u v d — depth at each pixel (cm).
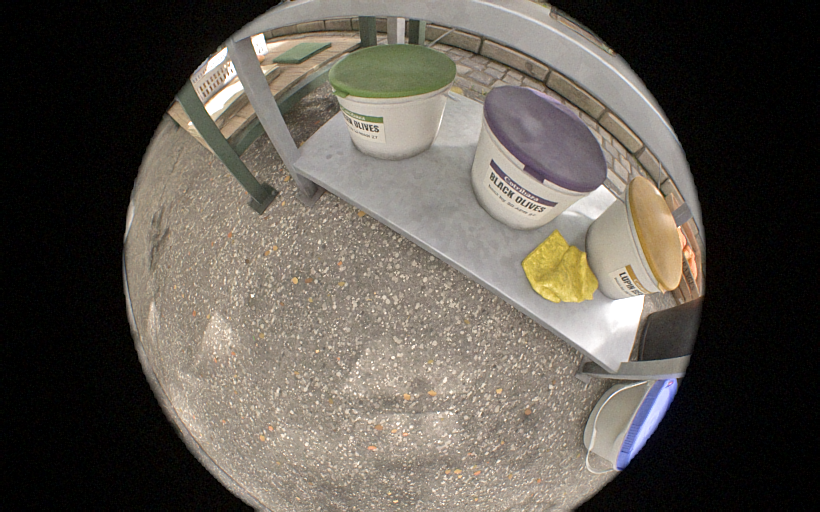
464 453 47.1
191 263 57.7
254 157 69.4
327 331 55.0
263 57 52.4
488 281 43.1
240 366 50.5
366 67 33.5
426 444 47.9
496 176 36.3
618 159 79.2
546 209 35.7
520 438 47.8
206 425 42.0
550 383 52.3
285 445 45.0
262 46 51.5
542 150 28.6
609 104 7.6
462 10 7.5
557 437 47.3
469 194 47.8
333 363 52.9
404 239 61.8
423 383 52.5
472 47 91.2
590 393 50.8
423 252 61.1
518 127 29.7
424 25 48.0
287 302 56.4
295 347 53.4
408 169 49.0
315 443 46.3
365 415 49.7
